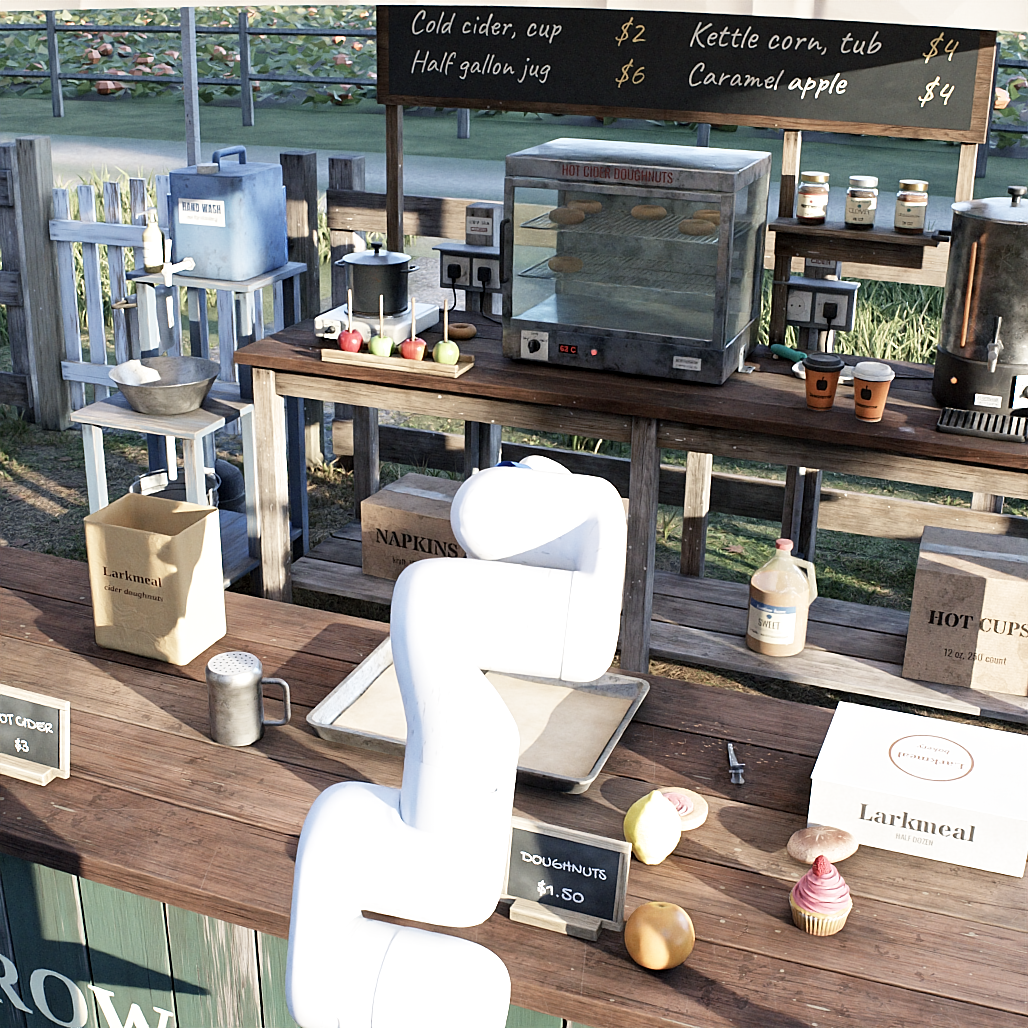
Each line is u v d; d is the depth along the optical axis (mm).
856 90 3561
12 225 5661
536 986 1419
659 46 3705
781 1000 1402
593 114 3832
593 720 1906
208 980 1668
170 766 1787
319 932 1072
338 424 5372
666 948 1410
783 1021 1373
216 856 1611
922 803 1608
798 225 3638
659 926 1416
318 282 5270
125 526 2119
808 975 1438
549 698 1962
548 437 5881
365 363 3642
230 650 2088
